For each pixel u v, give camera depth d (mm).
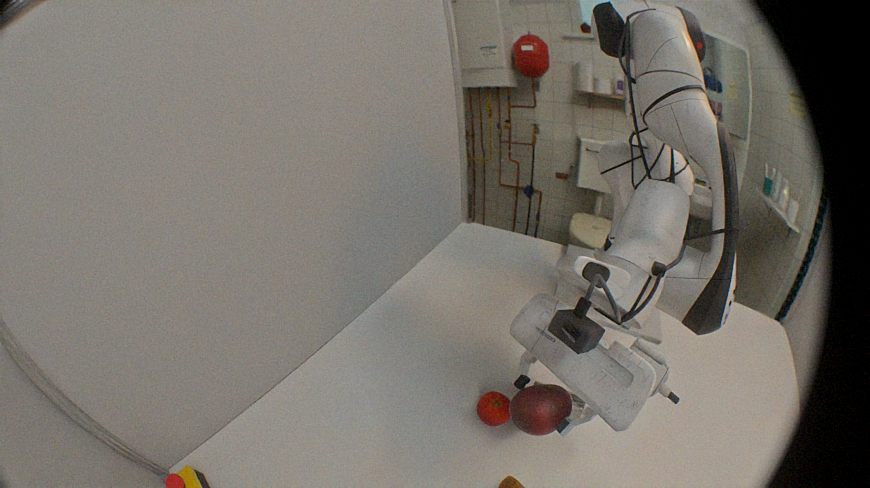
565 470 280
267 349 498
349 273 628
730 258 118
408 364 543
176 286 336
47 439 92
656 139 306
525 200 2029
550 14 1098
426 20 574
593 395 196
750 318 255
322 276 566
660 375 151
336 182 527
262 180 407
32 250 142
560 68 1295
